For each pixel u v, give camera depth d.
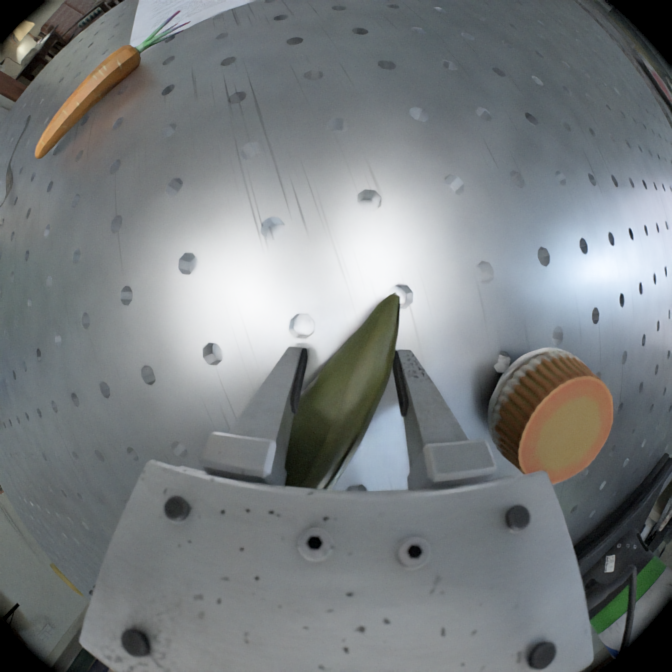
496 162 0.107
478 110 0.105
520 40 0.084
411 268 0.116
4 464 0.167
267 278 0.119
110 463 0.137
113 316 0.124
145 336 0.124
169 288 0.121
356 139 0.109
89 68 0.095
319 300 0.119
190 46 0.099
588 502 0.132
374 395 0.097
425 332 0.119
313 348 0.122
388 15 0.091
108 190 0.115
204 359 0.124
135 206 0.116
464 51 0.094
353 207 0.114
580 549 0.128
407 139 0.108
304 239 0.116
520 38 0.083
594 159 0.098
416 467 0.065
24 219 0.118
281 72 0.104
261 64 0.103
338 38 0.098
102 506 0.146
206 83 0.105
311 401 0.098
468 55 0.095
